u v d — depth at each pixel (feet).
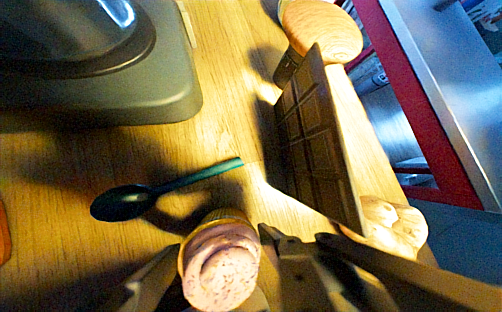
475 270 0.915
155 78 0.247
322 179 0.222
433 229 1.359
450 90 0.733
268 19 0.548
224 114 0.405
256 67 0.476
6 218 0.245
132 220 0.293
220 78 0.429
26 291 0.235
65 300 0.244
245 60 0.471
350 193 0.176
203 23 0.460
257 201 0.372
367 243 0.328
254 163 0.395
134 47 0.240
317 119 0.223
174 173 0.335
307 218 0.399
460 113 0.704
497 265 0.920
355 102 0.571
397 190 0.519
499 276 0.854
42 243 0.252
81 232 0.269
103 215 0.243
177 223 0.313
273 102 0.461
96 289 0.257
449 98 0.709
